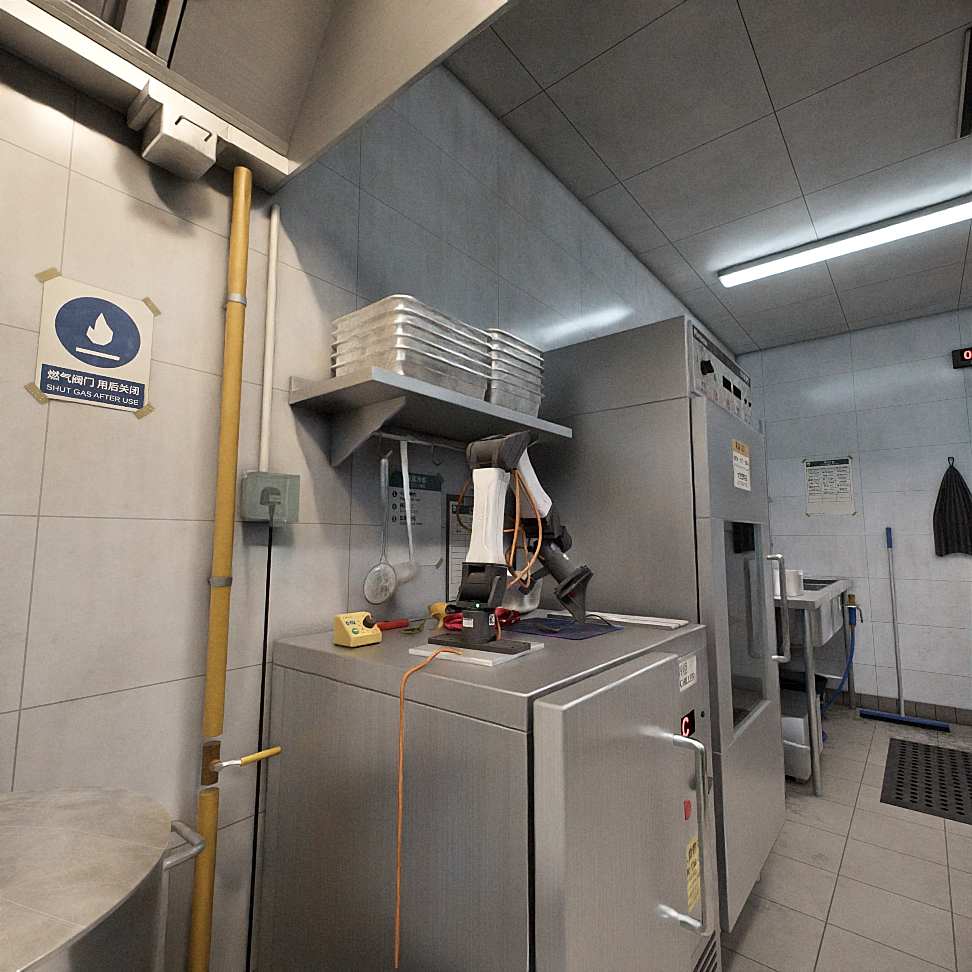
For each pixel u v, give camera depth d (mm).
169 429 1019
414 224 1578
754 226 2624
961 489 3479
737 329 3898
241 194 1097
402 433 1484
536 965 682
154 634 976
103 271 953
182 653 1011
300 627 1203
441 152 1696
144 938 513
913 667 3564
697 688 1251
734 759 1436
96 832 552
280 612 1168
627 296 2776
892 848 2027
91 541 912
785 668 4025
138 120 966
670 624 1269
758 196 2397
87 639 899
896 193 2381
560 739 687
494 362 1455
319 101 1100
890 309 3570
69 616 882
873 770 2711
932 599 3532
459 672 849
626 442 1589
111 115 981
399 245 1524
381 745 896
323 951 944
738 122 1974
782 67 1748
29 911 441
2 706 813
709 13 1569
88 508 912
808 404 4078
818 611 2982
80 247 929
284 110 1130
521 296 1998
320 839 976
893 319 3731
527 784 714
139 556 966
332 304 1331
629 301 2792
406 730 862
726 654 1446
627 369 1607
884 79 1796
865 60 1725
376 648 1040
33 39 849
